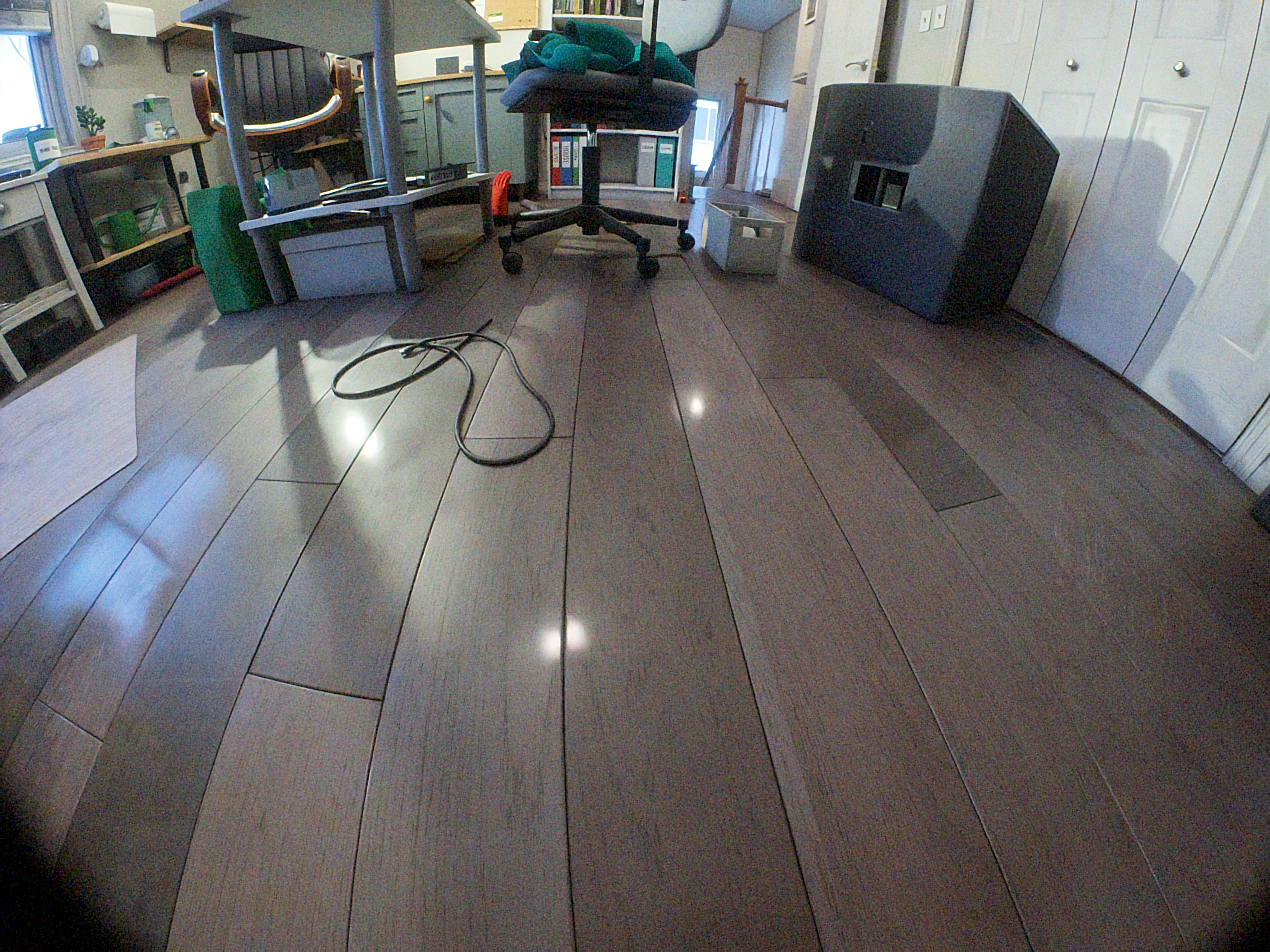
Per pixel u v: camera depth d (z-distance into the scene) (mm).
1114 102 605
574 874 116
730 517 341
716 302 789
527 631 235
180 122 796
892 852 122
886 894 102
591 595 266
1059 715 168
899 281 913
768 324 718
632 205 1967
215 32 300
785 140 3284
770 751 181
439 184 771
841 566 300
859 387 554
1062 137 813
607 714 196
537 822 136
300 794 107
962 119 633
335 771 126
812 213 1119
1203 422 510
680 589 277
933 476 399
